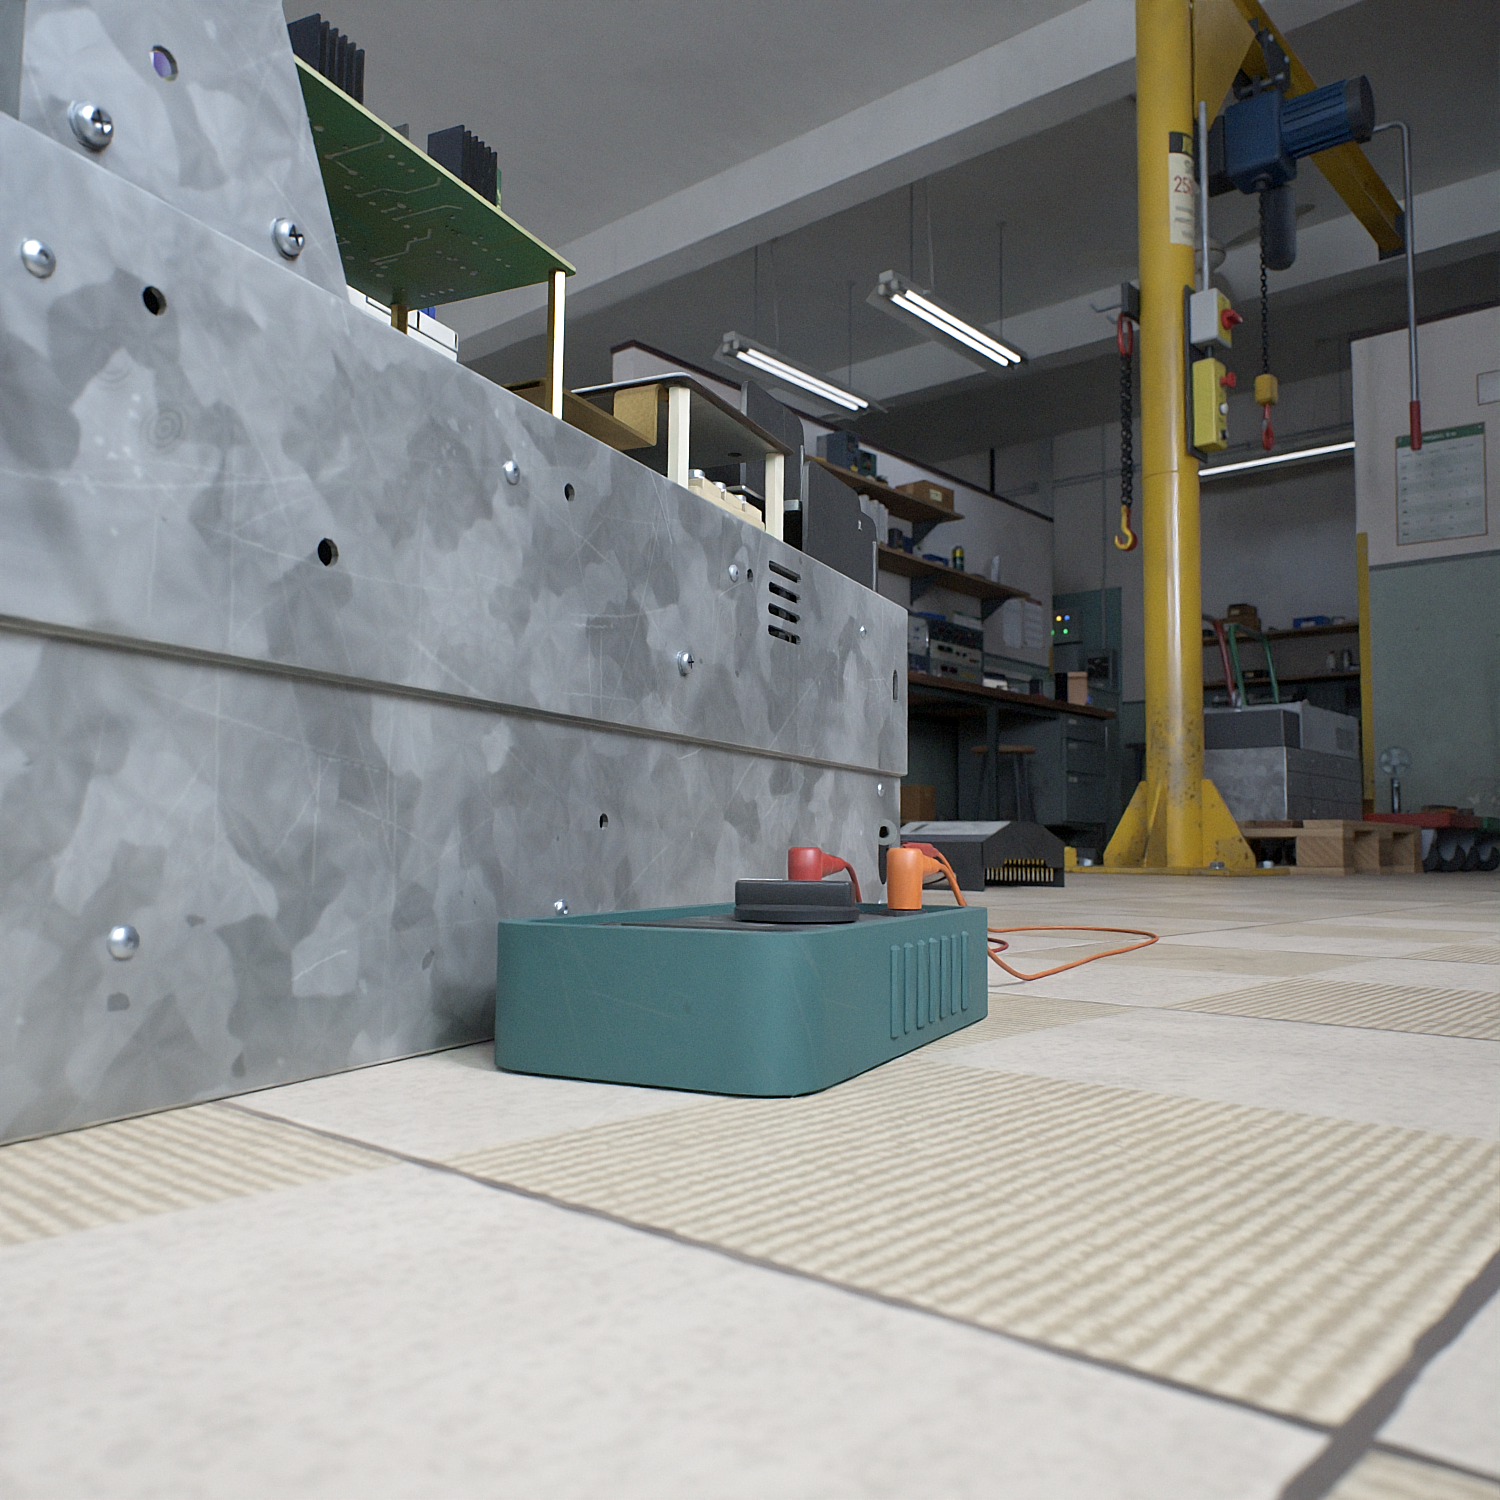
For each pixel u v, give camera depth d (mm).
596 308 7048
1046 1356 138
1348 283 6635
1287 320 7816
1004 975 557
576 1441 117
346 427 301
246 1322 145
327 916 297
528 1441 117
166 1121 248
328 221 302
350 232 385
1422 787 4766
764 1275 163
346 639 300
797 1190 203
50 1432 117
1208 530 9166
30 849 231
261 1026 279
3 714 227
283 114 290
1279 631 8507
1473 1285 162
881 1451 116
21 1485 108
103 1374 130
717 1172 214
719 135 5855
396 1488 108
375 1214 188
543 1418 121
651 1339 141
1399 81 5388
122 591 245
